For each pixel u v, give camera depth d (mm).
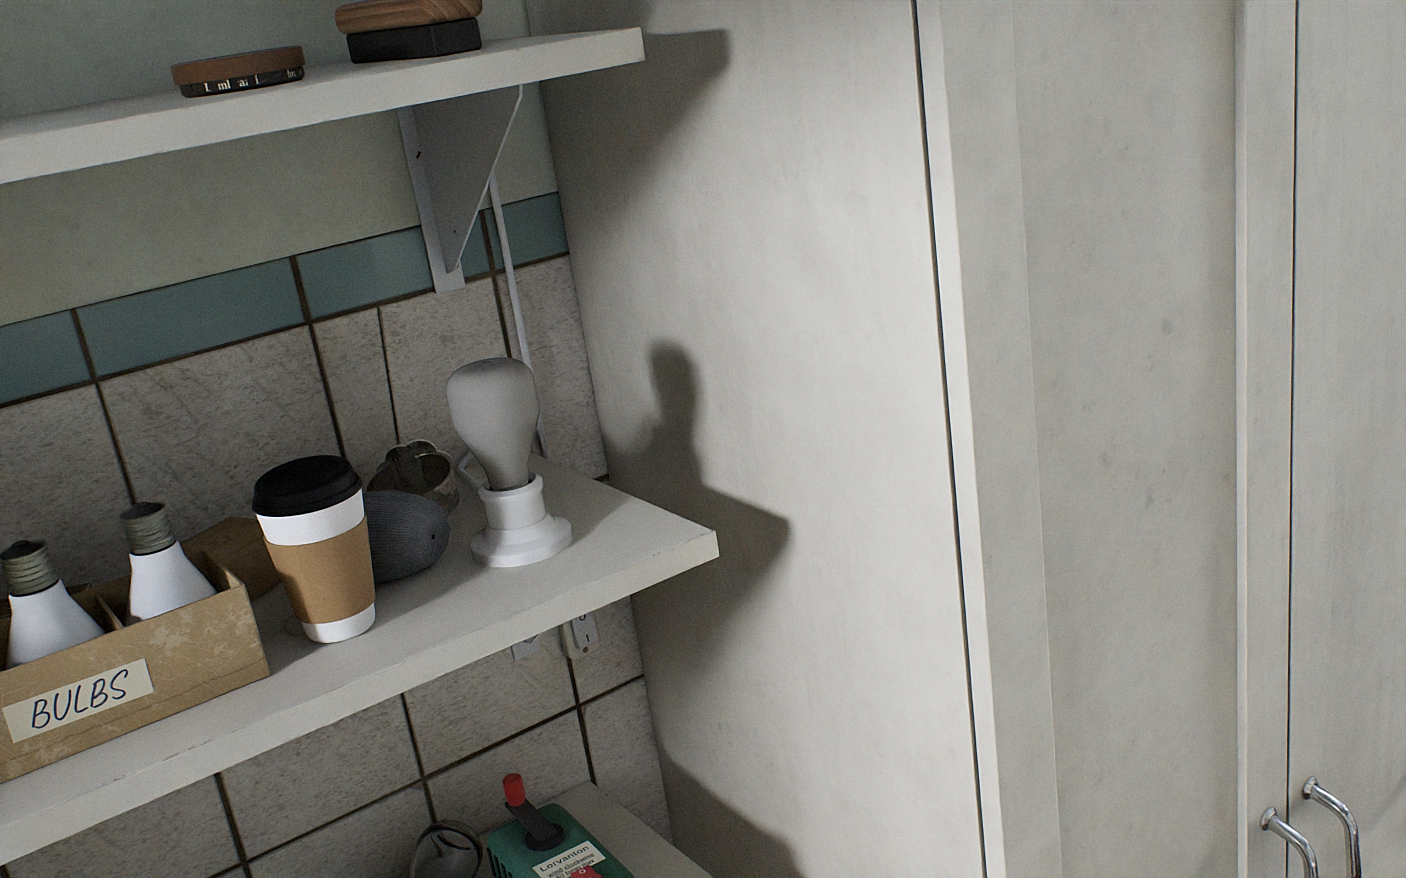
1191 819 1039
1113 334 864
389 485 1035
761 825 1165
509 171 1084
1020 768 888
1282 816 1104
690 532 922
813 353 893
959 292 766
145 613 782
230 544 913
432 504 920
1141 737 977
